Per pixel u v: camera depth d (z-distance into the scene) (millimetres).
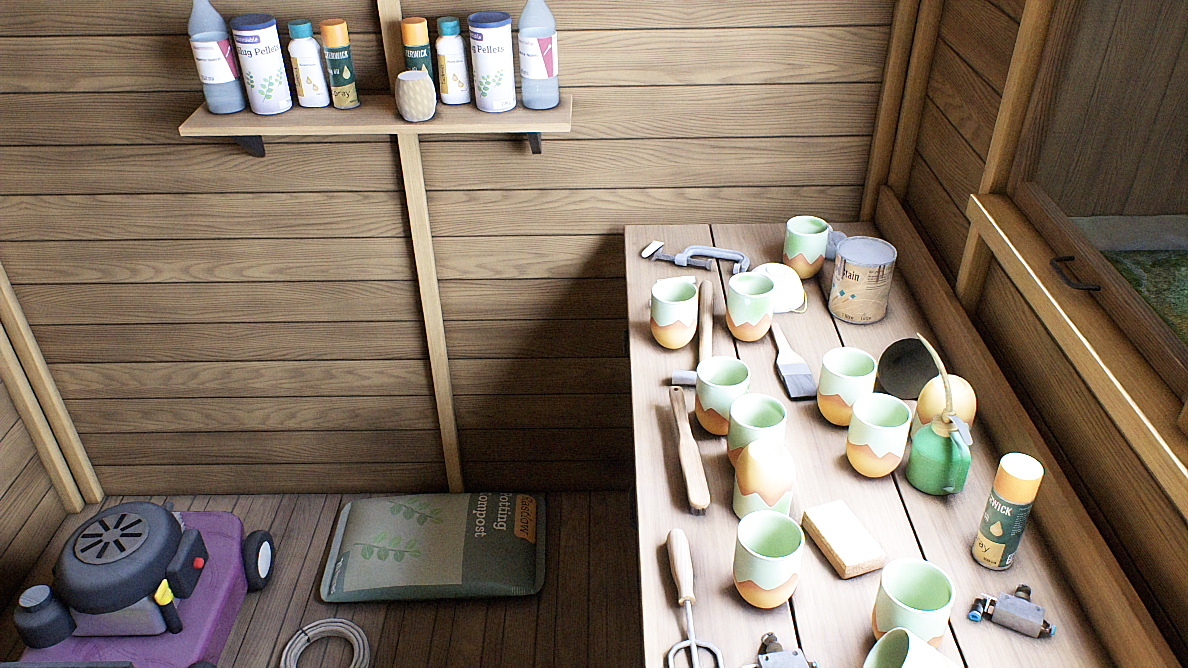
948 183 1748
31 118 1977
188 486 2596
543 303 2242
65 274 2199
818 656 1118
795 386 1541
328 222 2117
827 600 1187
